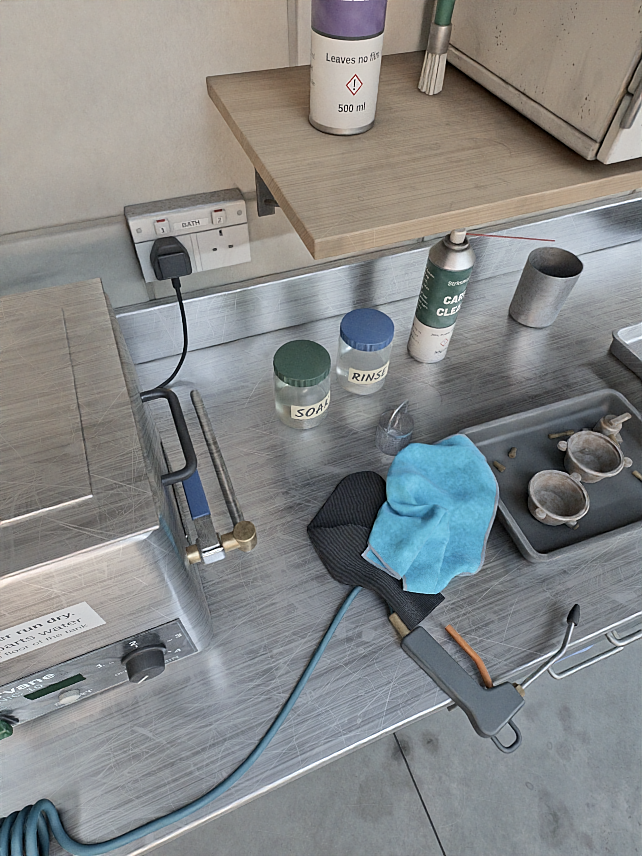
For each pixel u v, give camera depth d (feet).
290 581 1.998
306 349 2.268
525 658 1.854
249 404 2.530
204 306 2.548
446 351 2.792
